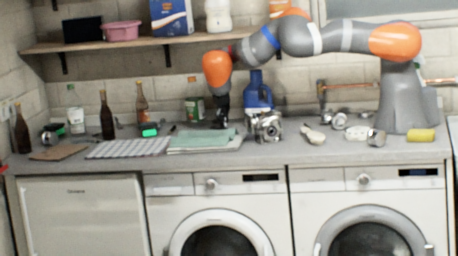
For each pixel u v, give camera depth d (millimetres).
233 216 3191
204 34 3477
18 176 3376
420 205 3053
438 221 3055
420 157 2946
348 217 3080
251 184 3173
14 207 3434
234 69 3670
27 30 3733
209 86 3396
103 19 3657
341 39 3114
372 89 3560
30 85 3736
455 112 3509
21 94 3644
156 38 3517
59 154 3391
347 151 3022
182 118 3770
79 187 3310
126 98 3821
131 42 3487
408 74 3188
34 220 3398
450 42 3435
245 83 3677
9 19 3568
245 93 3496
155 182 3260
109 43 3522
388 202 3077
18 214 3439
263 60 3225
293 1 3531
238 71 3669
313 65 3587
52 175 3337
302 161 3047
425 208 3052
